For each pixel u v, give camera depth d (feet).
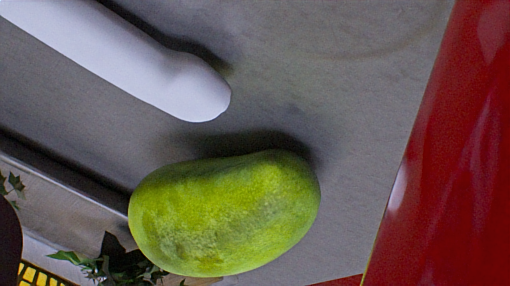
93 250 2.812
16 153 2.082
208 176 1.575
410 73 1.199
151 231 1.676
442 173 0.482
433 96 0.528
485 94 0.489
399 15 1.092
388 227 0.500
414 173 0.503
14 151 2.083
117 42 1.315
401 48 1.154
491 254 0.440
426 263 0.458
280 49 1.273
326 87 1.321
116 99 1.663
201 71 1.326
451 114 0.502
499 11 0.515
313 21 1.176
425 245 0.464
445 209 0.467
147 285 2.387
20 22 1.321
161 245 1.678
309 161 1.581
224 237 1.579
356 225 1.770
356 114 1.360
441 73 0.533
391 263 0.478
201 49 1.363
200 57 1.388
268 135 1.549
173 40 1.372
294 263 2.146
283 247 1.591
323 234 1.889
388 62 1.196
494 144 0.468
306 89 1.349
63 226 2.681
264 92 1.411
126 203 2.147
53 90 1.743
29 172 2.050
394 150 1.418
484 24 0.519
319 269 2.114
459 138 0.486
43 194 2.444
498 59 0.496
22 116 1.948
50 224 2.721
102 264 2.459
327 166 1.571
